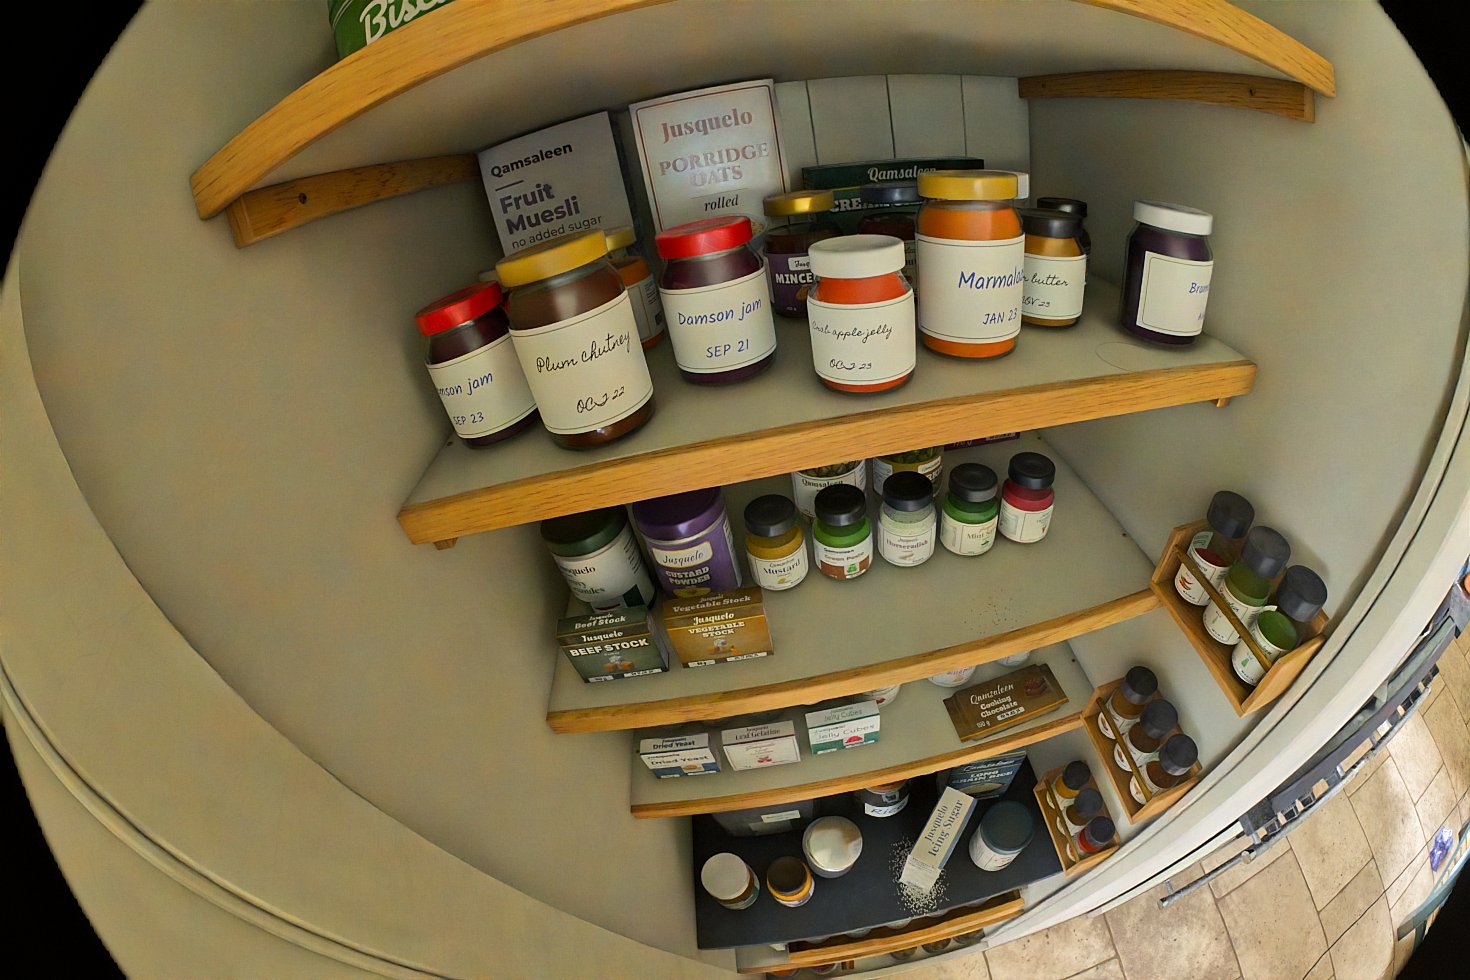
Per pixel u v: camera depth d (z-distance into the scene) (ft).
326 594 0.731
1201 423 1.210
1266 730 0.946
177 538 0.432
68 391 0.237
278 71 0.524
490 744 1.146
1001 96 1.552
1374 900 1.912
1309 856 2.991
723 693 1.484
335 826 0.411
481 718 1.141
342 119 0.441
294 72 0.570
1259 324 0.905
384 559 0.917
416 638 0.971
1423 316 0.410
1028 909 2.740
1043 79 1.357
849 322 0.917
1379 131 0.338
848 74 1.449
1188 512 1.328
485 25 0.415
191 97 0.333
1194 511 1.299
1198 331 0.996
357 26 0.467
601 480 0.976
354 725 0.720
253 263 0.582
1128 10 0.428
